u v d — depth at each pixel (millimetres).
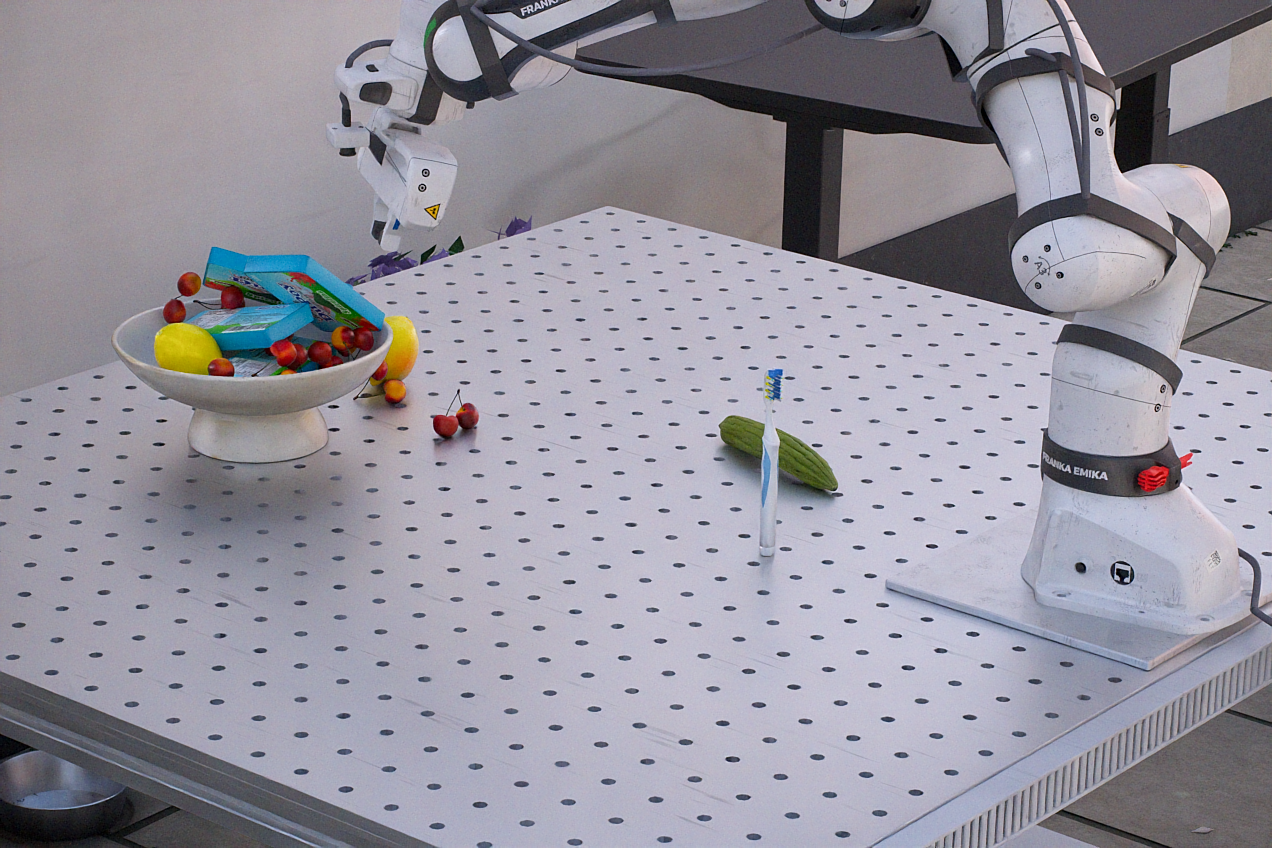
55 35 4661
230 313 3611
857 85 4948
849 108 4847
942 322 4022
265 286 3551
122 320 4883
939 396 3778
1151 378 3164
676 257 4238
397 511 3419
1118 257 3073
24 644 3096
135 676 3036
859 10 3145
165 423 3641
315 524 3382
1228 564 3199
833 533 3391
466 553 3320
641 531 3384
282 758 2887
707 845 2755
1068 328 3207
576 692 3024
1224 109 7297
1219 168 7325
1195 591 3169
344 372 3473
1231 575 3205
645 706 3000
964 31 3160
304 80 5061
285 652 3091
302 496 3451
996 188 6653
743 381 3810
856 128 4962
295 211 5110
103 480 3481
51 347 4788
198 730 2935
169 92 4852
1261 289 7086
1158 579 3174
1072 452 3192
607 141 5661
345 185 5183
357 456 3561
